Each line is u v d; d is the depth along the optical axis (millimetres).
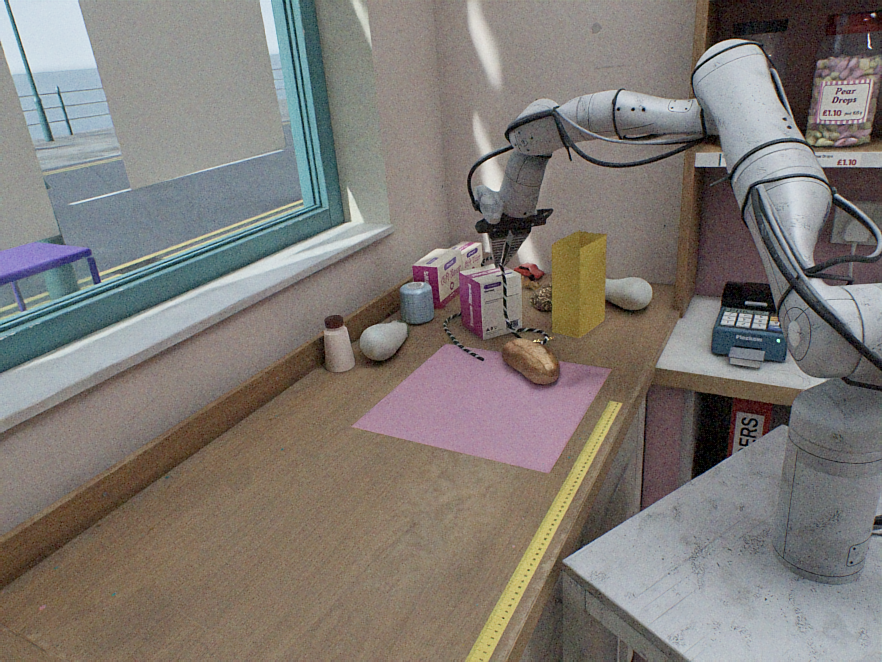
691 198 1401
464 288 1465
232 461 1087
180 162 1262
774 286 715
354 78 1522
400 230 1675
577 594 794
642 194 1611
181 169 1266
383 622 760
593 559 798
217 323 1174
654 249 1649
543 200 1736
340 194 1660
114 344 1055
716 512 857
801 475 713
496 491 961
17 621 809
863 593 724
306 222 1559
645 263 1673
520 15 1585
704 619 707
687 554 794
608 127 1021
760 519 839
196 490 1022
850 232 1380
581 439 1065
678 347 1381
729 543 805
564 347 1378
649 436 1389
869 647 664
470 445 1073
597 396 1185
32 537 888
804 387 1197
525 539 865
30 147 1020
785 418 1640
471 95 1719
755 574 759
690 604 727
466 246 1788
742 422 1344
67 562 898
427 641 732
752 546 798
